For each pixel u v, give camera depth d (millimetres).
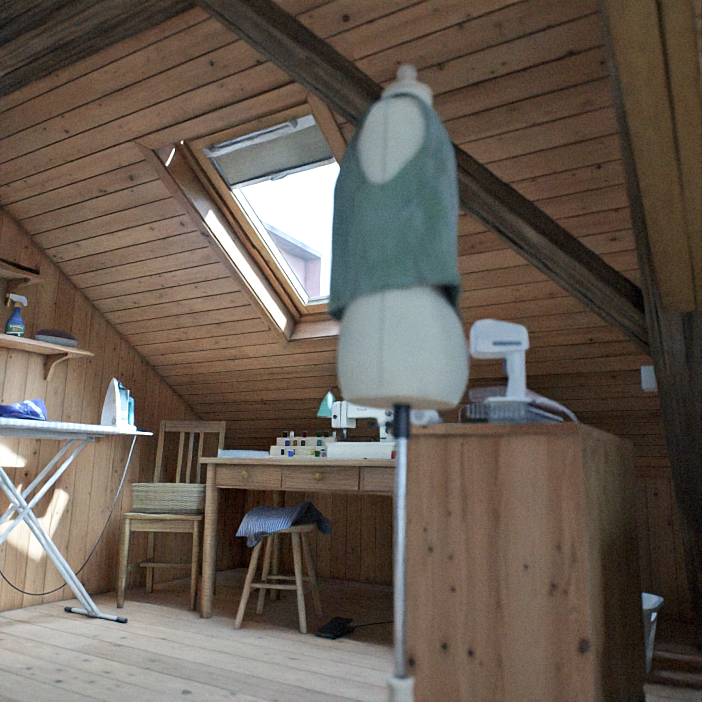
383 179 1195
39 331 3169
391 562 3930
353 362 1140
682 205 1424
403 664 1164
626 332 1973
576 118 1989
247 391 3824
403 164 1190
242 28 1894
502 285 2596
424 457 1541
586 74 1881
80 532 3415
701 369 1812
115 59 2325
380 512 4027
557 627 1322
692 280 1618
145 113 2471
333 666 2300
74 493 3402
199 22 2123
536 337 2763
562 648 1311
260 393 3793
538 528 1376
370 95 1887
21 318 3087
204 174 2793
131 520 3229
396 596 1188
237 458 2998
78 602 3264
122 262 3228
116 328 3720
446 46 1940
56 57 2288
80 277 3437
